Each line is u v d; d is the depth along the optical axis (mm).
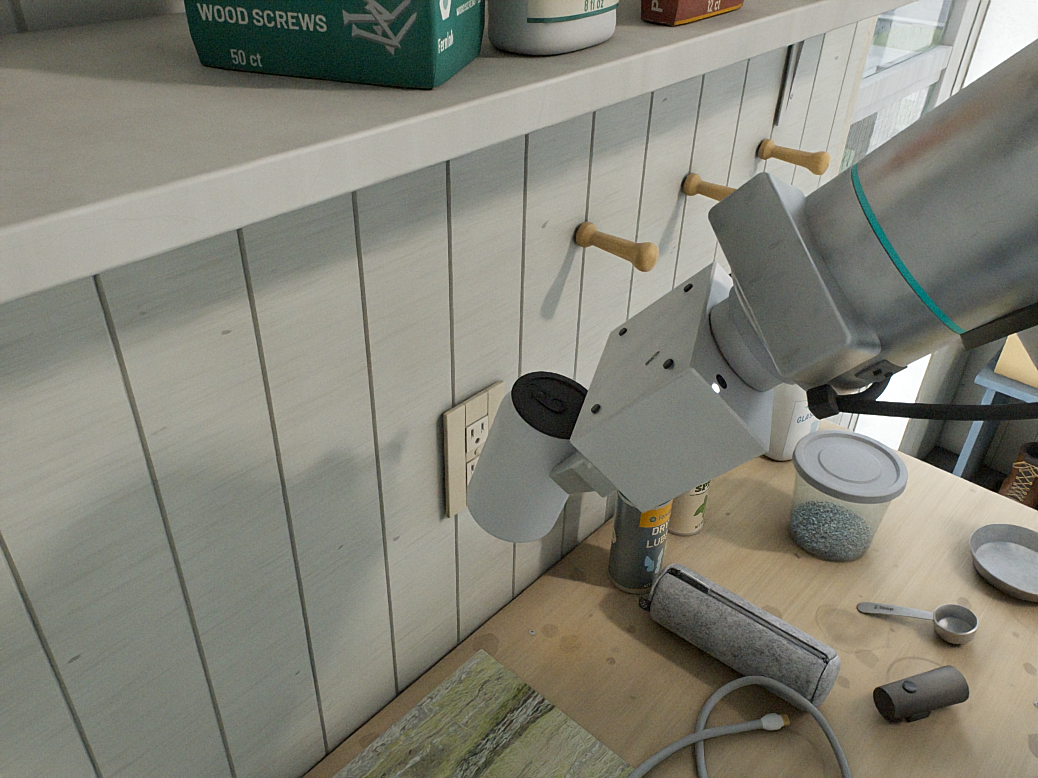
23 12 371
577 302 792
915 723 810
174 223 237
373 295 591
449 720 796
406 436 679
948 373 2334
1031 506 2293
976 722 813
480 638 878
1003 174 346
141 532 524
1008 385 2099
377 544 707
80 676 533
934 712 820
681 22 415
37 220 211
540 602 919
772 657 801
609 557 945
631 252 710
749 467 1117
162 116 280
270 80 320
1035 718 819
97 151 251
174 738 618
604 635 884
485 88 319
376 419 644
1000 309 380
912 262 372
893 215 374
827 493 919
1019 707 828
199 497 546
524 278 715
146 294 464
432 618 819
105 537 506
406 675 825
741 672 828
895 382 2170
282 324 541
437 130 297
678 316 486
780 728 793
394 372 639
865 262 382
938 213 362
